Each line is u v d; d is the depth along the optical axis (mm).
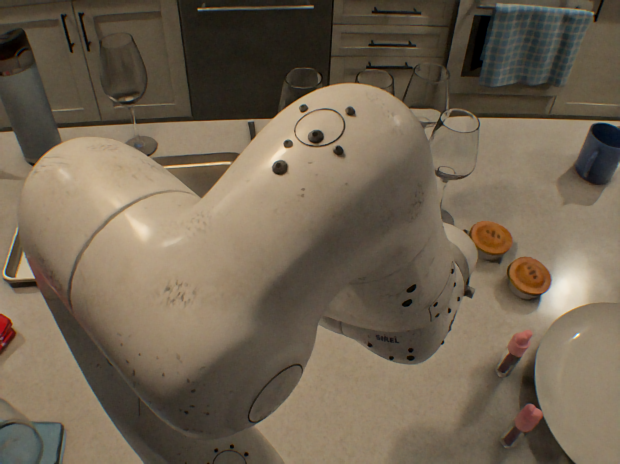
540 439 626
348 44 2155
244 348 179
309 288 191
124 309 190
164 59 2149
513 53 2089
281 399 207
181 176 947
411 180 201
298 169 192
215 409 182
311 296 195
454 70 2212
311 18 2041
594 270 816
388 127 201
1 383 661
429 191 215
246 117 2371
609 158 910
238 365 179
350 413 653
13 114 876
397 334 388
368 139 196
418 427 640
